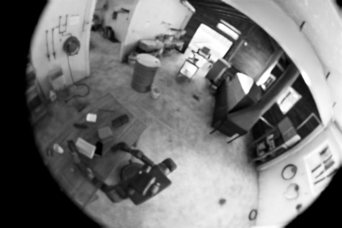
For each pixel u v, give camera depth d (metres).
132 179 0.243
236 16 3.945
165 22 3.712
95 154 0.500
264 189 1.328
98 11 2.893
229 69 6.214
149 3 2.200
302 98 2.088
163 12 3.095
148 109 2.256
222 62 4.748
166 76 3.690
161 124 2.142
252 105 1.986
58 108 0.736
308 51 0.668
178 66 4.839
